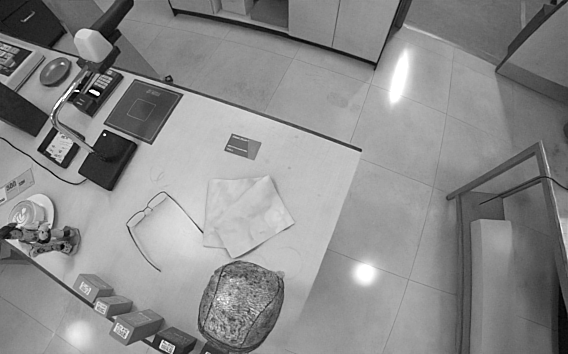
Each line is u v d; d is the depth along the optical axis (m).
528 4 2.342
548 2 2.357
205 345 0.517
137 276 0.597
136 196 0.665
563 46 1.532
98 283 0.555
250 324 0.349
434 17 2.191
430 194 1.614
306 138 0.718
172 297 0.582
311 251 0.620
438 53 2.025
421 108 1.830
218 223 0.599
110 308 0.487
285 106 1.830
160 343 0.469
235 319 0.347
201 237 0.631
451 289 1.412
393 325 1.357
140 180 0.680
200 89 1.887
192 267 0.607
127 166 0.694
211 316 0.355
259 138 0.719
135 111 0.752
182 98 0.766
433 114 1.814
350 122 1.786
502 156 1.704
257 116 0.742
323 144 0.712
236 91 1.876
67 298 1.386
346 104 1.835
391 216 1.570
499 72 1.950
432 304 1.388
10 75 0.766
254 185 0.644
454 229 1.535
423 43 2.060
